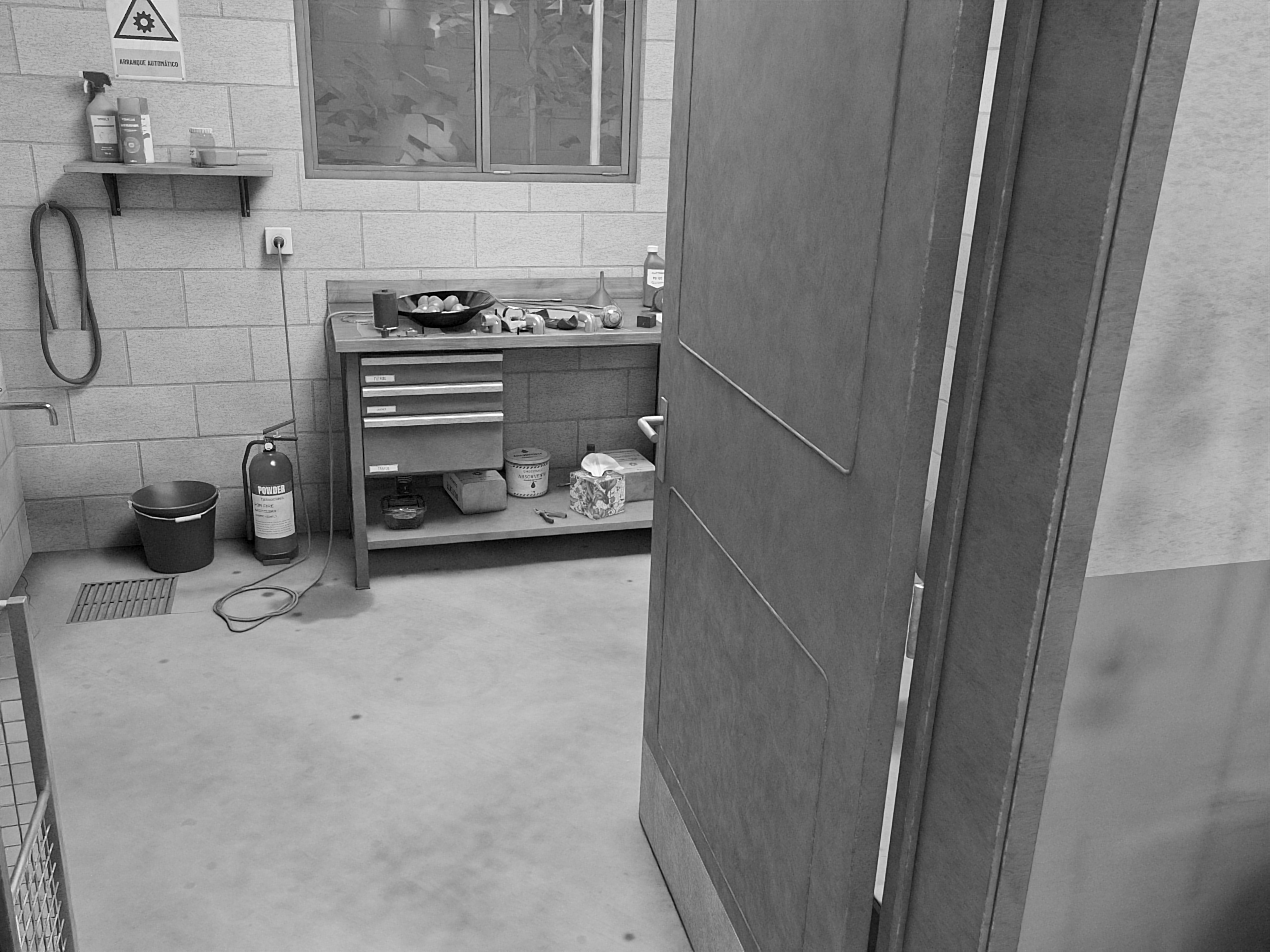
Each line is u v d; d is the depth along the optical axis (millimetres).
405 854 2532
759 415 1757
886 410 1345
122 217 3711
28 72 3507
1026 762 1232
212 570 3900
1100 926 1367
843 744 1514
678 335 2156
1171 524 1186
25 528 3917
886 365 1339
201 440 4020
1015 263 1163
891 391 1330
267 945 2264
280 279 3912
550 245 4138
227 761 2845
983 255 1216
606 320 3720
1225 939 1441
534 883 2456
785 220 1618
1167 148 1022
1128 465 1143
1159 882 1370
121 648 3369
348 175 3913
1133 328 1088
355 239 3937
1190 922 1411
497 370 3676
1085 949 1373
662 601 2369
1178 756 1307
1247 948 1459
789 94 1583
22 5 3446
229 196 3779
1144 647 1234
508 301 4097
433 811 2680
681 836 2313
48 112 3556
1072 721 1241
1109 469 1138
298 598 3717
